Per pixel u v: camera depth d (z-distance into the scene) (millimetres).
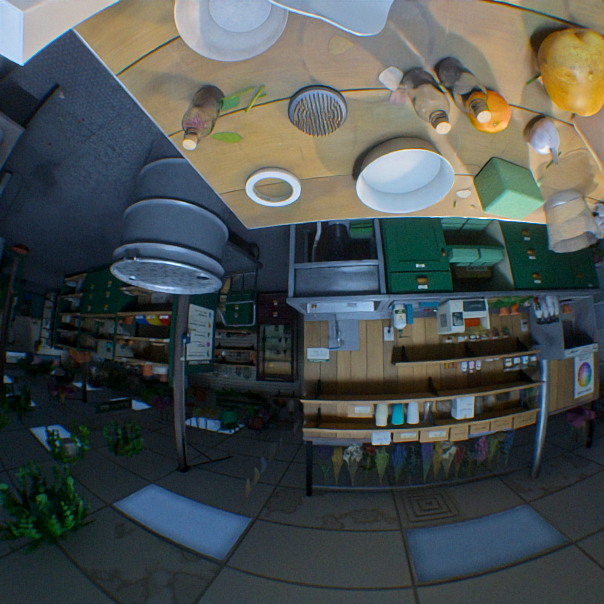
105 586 393
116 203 1588
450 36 119
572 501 735
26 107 432
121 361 3109
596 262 1251
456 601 455
